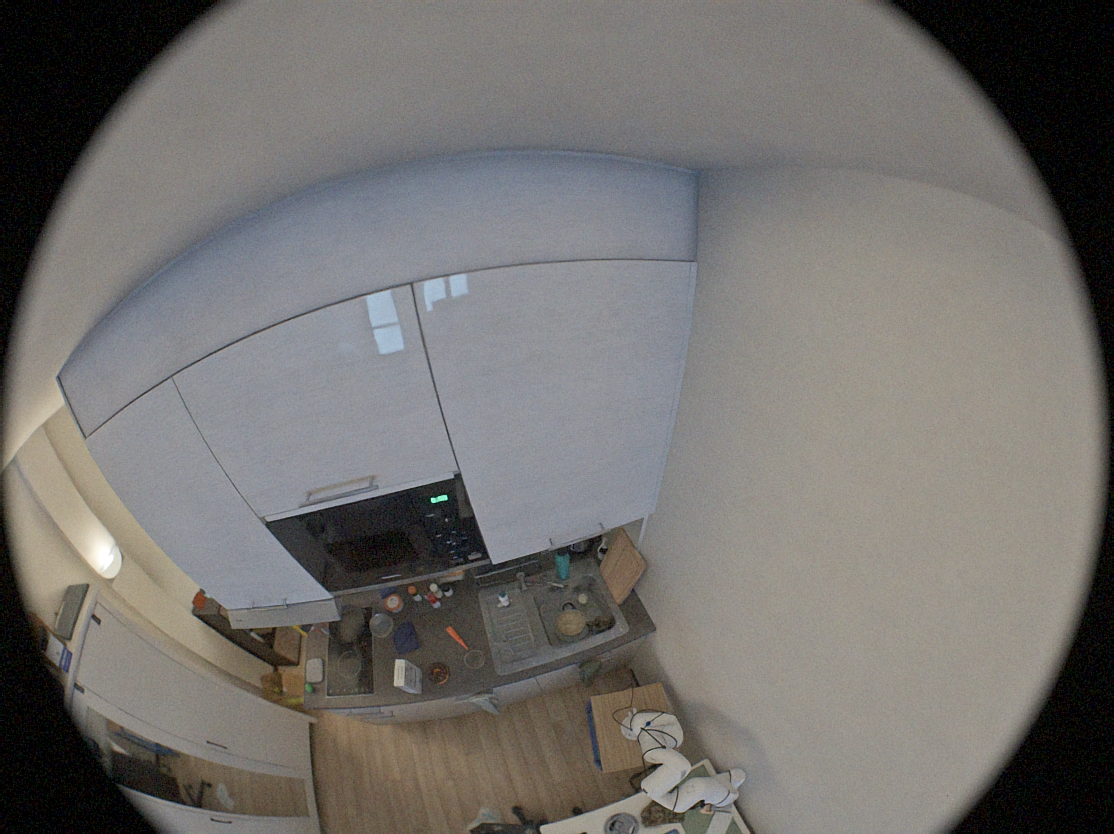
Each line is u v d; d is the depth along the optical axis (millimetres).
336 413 545
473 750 1383
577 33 96
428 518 783
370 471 646
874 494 340
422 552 843
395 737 1386
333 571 779
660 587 1192
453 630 1304
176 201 106
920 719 152
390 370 543
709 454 765
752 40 64
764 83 113
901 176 141
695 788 512
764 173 354
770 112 160
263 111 82
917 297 207
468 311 533
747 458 634
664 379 776
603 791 1145
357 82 108
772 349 500
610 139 347
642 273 592
